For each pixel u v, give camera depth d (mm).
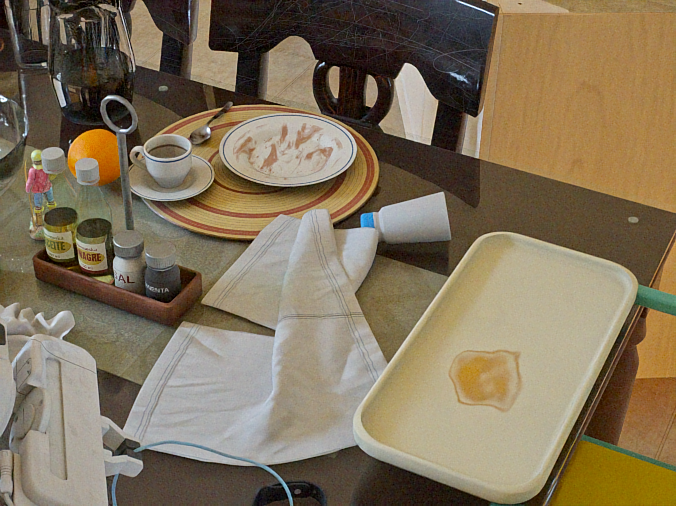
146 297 1438
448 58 1823
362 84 1932
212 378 1374
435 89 1855
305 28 1928
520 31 1849
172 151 1675
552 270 1460
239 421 1318
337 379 1377
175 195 1631
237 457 1154
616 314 1395
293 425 1312
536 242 1485
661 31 1864
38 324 1433
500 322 1382
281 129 1772
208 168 1682
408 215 1548
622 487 1487
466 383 1301
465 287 1431
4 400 1011
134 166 1683
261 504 1224
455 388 1294
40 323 1433
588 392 1290
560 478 1289
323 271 1516
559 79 1903
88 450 1060
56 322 1412
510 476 1198
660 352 2260
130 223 1482
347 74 1932
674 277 2155
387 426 1249
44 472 1007
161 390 1357
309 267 1515
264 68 1995
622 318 1375
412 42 1857
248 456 1281
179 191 1642
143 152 1641
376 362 1401
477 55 1783
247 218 1616
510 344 1353
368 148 1758
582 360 1334
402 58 1876
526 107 1929
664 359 2271
